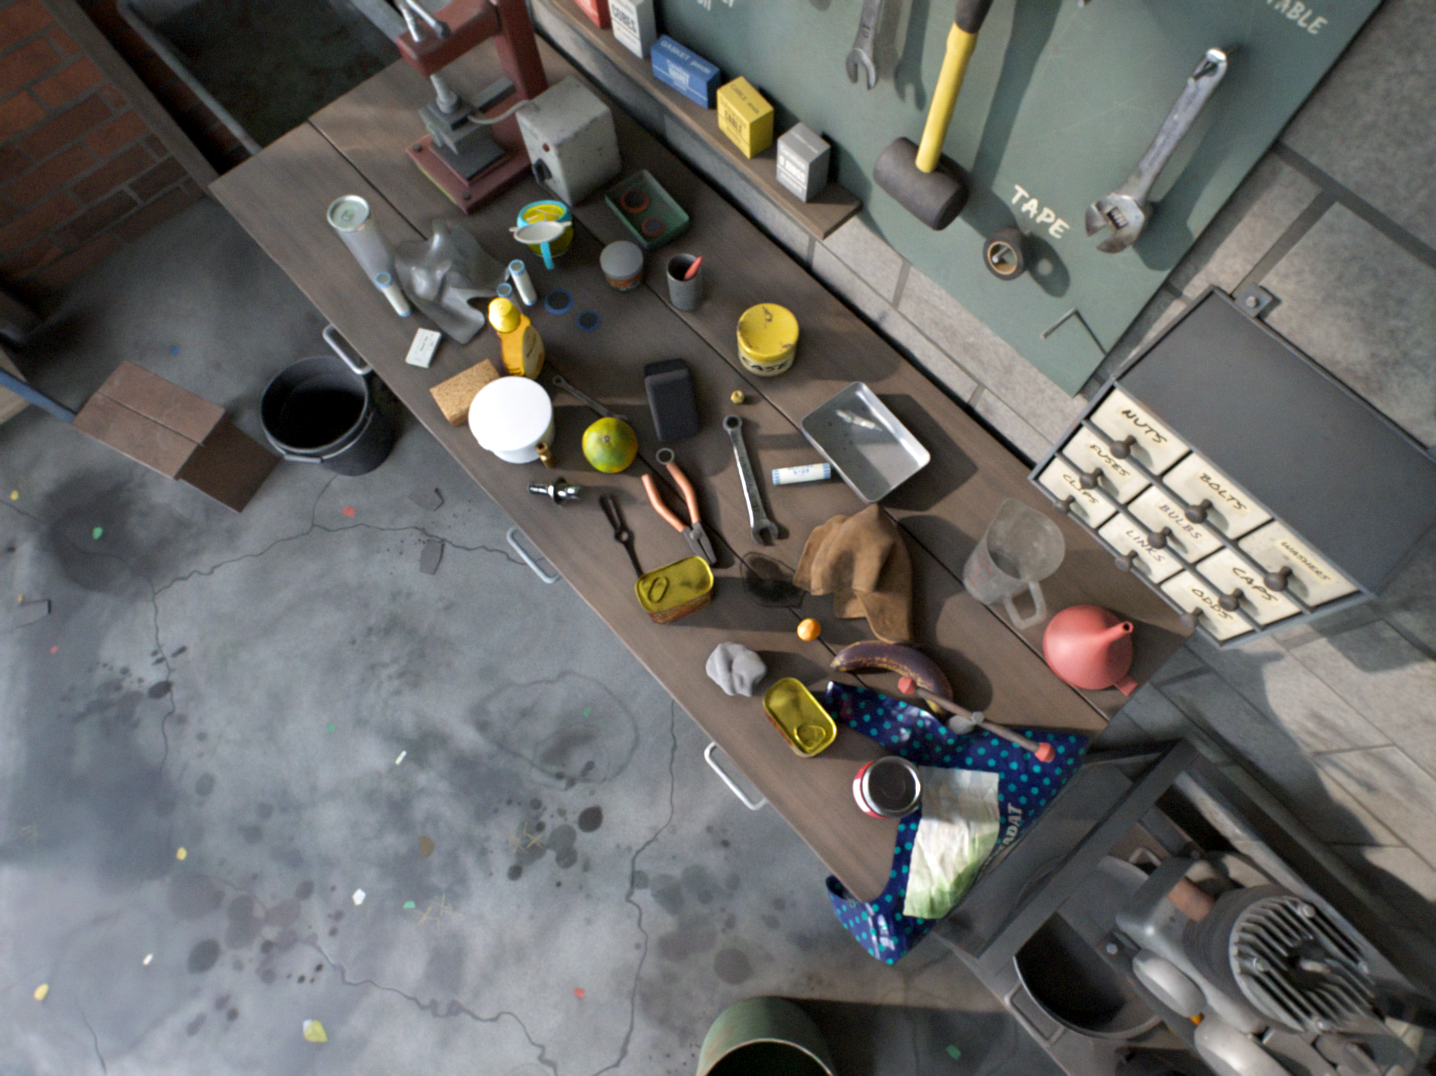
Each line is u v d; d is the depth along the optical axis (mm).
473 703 1980
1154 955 1169
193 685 1997
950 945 1466
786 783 1098
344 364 1998
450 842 1889
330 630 2034
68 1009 1793
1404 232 639
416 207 1369
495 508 2125
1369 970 960
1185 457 801
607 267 1281
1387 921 1385
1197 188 722
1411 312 675
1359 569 711
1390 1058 1099
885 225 1094
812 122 1062
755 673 1108
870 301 1285
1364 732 1091
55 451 2179
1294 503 729
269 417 1978
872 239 1171
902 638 1133
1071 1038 1509
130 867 1877
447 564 2082
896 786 988
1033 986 1505
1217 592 867
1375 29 563
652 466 1232
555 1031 1776
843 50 933
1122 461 843
